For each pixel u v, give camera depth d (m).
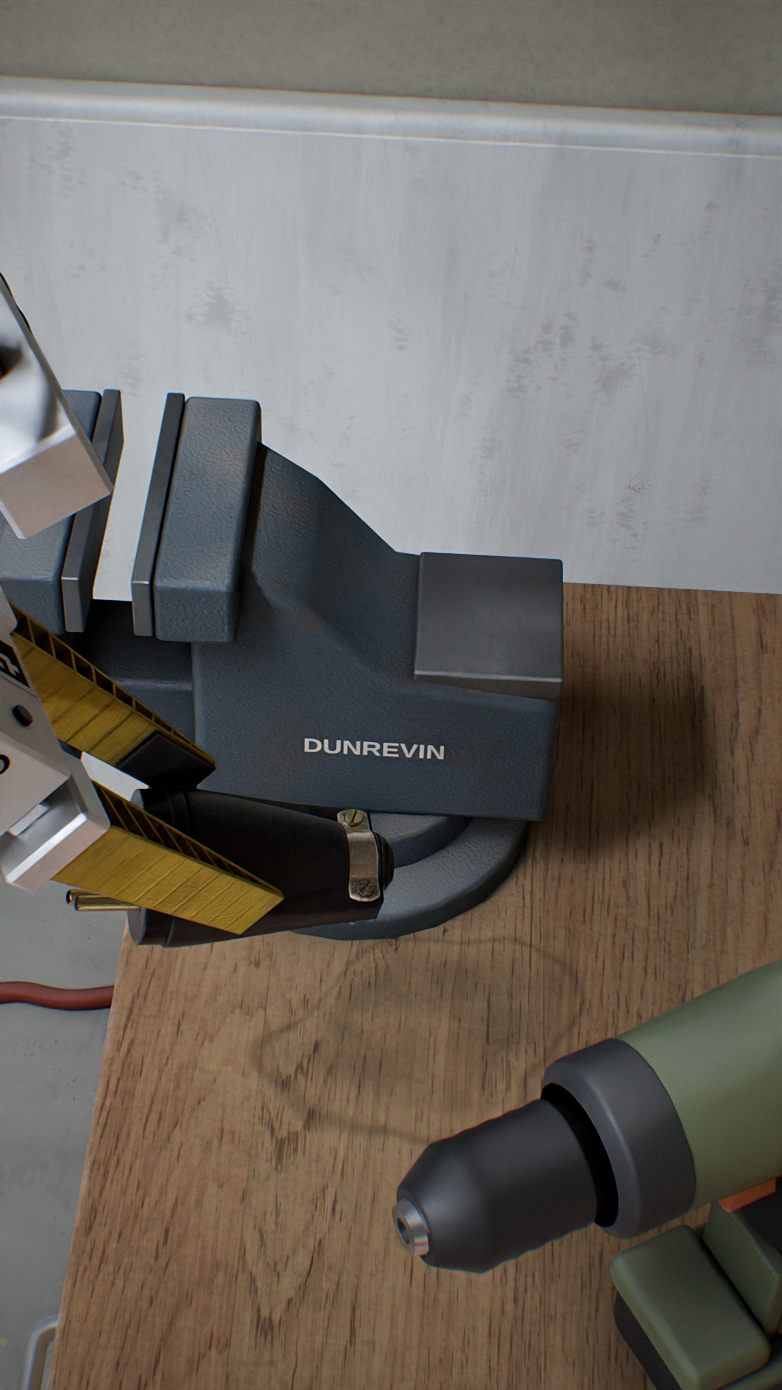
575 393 1.951
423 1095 0.963
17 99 1.817
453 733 0.981
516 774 0.998
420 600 0.996
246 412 0.985
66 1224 1.941
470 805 1.013
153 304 1.918
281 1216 0.918
